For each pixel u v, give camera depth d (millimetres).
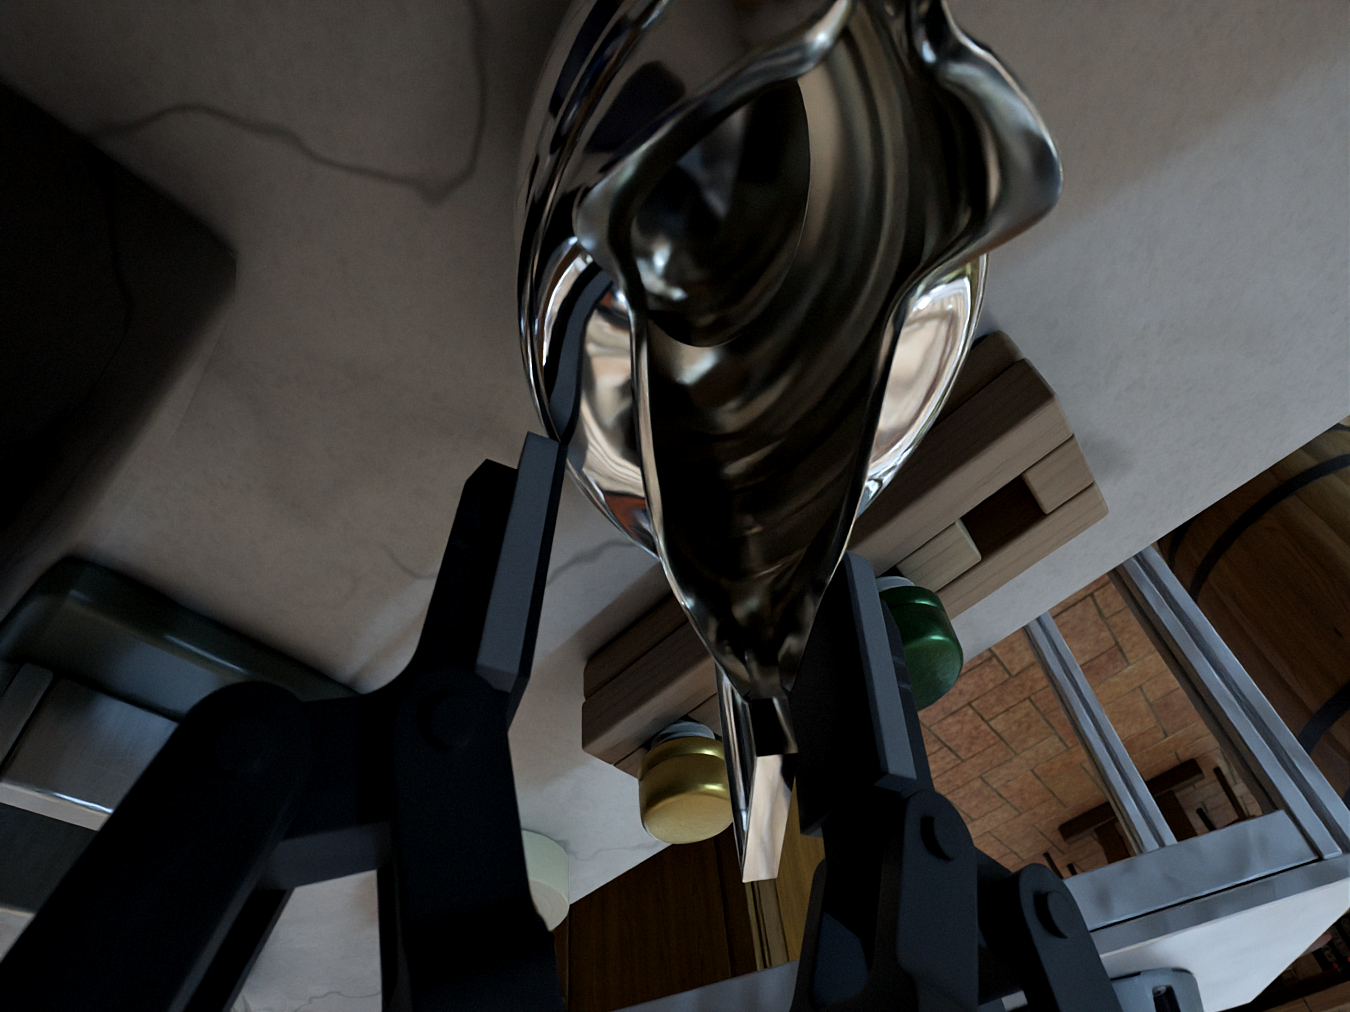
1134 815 839
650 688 206
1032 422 157
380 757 68
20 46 115
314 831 62
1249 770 563
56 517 92
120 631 182
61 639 181
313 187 136
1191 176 158
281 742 61
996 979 89
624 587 218
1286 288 181
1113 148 152
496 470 97
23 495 87
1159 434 208
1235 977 628
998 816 2634
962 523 187
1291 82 147
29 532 86
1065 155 151
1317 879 486
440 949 54
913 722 104
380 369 162
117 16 114
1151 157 154
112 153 127
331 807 64
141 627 184
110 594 181
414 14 121
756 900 1422
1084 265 169
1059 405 156
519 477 93
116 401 104
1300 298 183
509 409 173
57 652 184
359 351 158
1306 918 528
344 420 168
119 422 104
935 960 76
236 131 128
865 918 92
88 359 101
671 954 1475
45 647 182
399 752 65
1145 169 156
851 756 97
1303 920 531
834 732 103
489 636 77
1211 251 171
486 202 142
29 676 182
